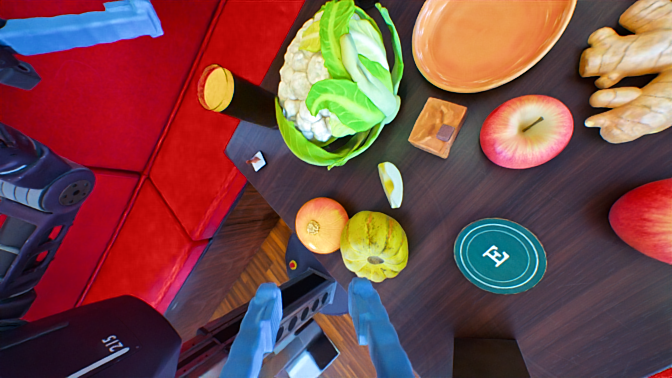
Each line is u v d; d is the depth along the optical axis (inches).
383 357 5.86
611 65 10.72
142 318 21.58
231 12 40.80
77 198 20.48
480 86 12.58
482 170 13.46
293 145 13.30
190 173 45.75
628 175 11.20
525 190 12.65
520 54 12.55
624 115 10.38
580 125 11.82
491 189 13.27
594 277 11.63
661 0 10.30
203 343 30.37
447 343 14.21
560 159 12.09
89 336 19.15
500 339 13.09
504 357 11.82
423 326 14.78
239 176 42.31
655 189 9.50
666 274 10.83
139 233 53.00
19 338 18.45
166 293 50.63
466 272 13.60
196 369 27.10
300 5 34.77
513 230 12.68
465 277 13.80
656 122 10.11
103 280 59.05
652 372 11.06
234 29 40.48
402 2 15.44
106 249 58.86
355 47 10.14
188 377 26.14
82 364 17.37
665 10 10.21
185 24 40.67
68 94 38.10
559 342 12.15
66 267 55.51
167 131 49.48
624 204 10.07
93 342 18.77
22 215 19.34
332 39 10.38
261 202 58.60
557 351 12.19
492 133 11.10
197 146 44.97
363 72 10.16
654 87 10.22
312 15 18.35
